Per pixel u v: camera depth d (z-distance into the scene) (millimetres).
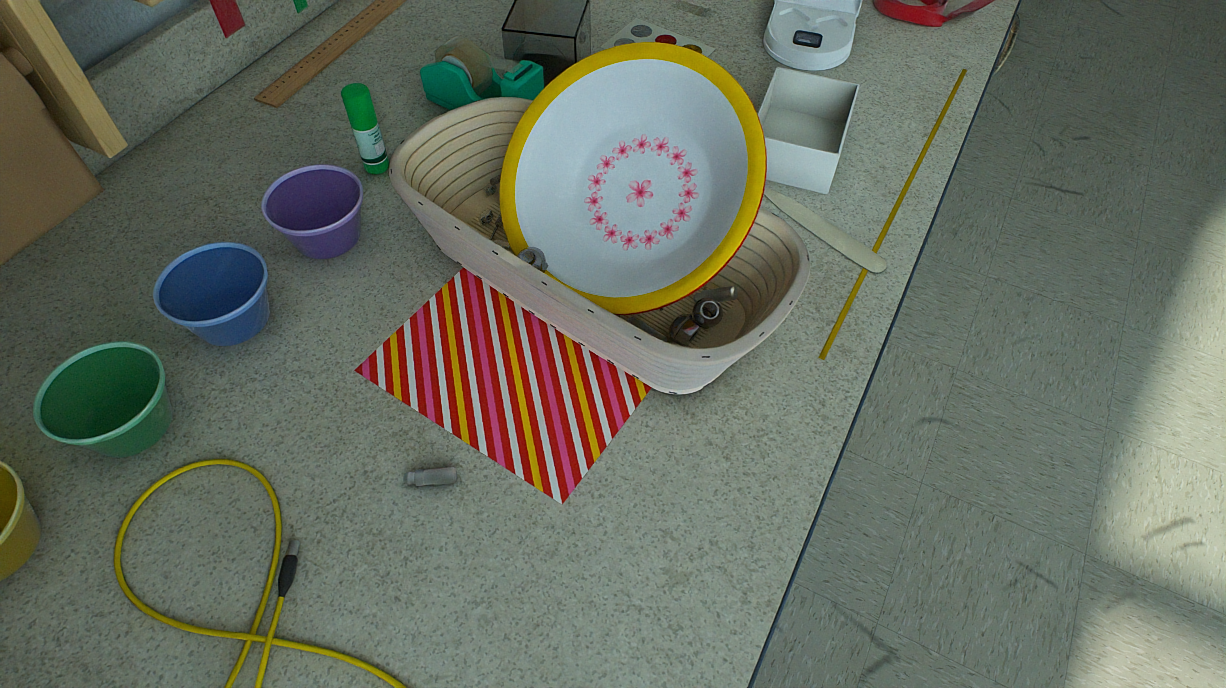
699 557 527
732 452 576
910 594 1378
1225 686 1293
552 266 620
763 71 862
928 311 1767
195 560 522
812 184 741
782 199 734
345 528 537
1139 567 1413
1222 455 1553
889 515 1468
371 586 513
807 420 593
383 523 539
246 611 502
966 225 1933
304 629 496
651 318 632
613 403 600
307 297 660
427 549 528
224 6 661
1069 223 1942
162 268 678
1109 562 1418
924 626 1345
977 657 1315
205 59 804
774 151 727
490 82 798
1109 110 2217
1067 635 1339
